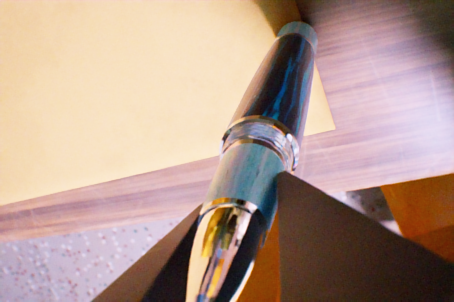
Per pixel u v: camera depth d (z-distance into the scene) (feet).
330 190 0.648
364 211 3.890
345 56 0.569
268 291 1.123
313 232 0.205
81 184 0.725
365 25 0.549
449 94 0.561
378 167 0.619
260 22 0.572
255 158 0.297
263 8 0.564
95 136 0.685
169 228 4.359
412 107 0.577
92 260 4.726
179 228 0.285
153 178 0.697
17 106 0.691
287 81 0.390
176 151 0.669
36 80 0.666
